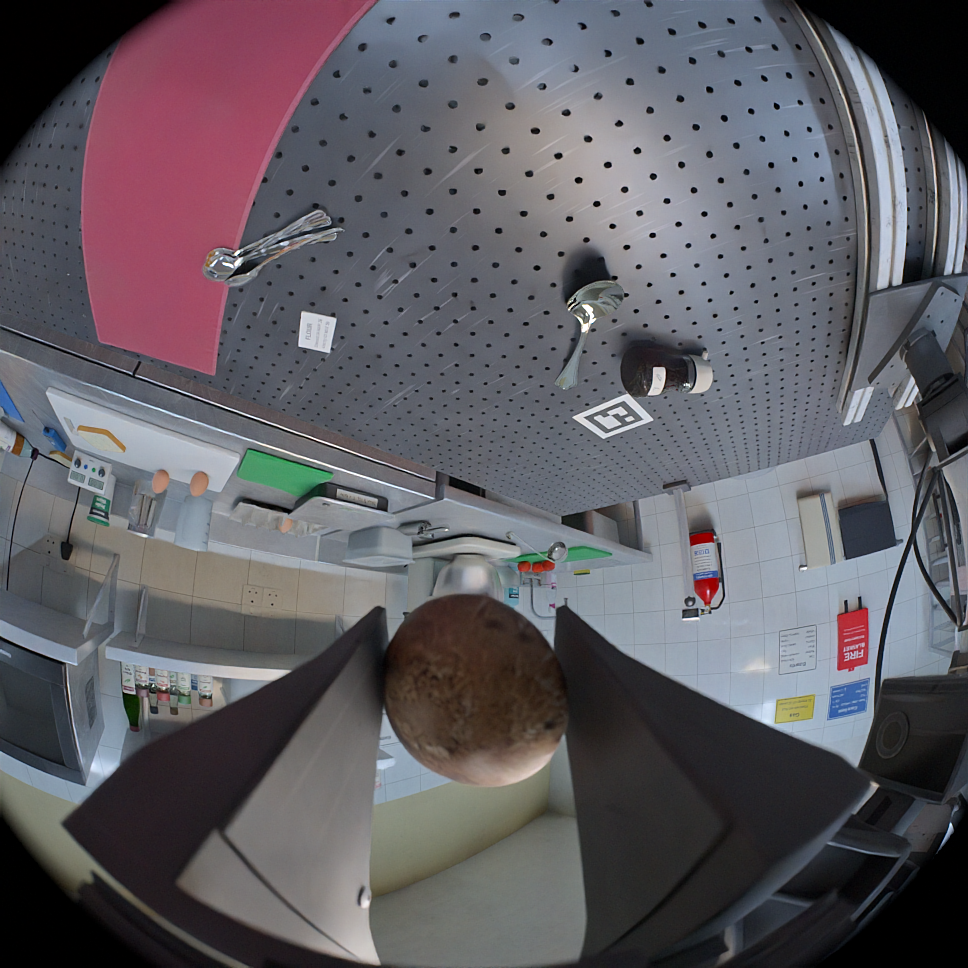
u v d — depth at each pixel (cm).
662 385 33.2
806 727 101.6
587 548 138.1
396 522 102.8
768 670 130.7
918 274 10.5
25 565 39.1
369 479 69.3
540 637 6.9
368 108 12.3
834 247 15.5
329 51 7.1
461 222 22.2
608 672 5.4
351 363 38.7
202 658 69.9
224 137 10.7
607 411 48.4
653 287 26.9
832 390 35.1
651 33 5.4
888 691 5.6
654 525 203.3
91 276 15.6
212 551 97.3
